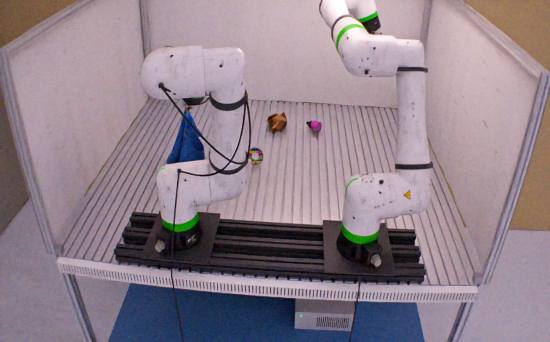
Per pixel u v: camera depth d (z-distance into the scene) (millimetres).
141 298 2198
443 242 1572
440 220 1678
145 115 2349
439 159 2023
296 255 1494
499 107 1378
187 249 1445
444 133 1959
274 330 2079
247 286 1402
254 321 2120
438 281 1426
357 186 1330
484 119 1510
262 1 2262
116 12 1961
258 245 1484
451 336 1582
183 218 1396
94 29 1743
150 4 2288
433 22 2154
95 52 1771
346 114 2416
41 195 1349
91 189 1778
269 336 2049
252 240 1505
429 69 2218
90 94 1761
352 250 1426
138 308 2142
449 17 1898
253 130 2234
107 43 1894
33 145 1337
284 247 1481
